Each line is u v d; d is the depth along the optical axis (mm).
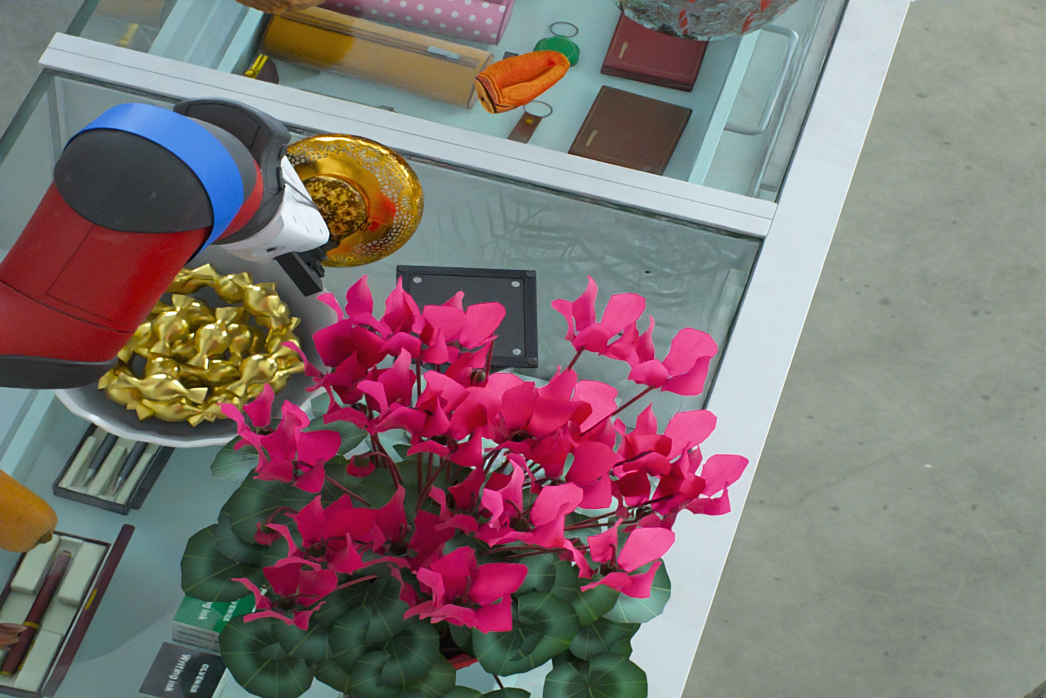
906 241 2879
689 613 1542
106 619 1934
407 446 1366
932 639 2581
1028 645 2590
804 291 1695
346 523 1215
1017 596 2623
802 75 1830
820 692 2531
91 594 1852
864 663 2556
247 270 1598
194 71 1743
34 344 1245
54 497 1990
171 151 1231
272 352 1533
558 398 1223
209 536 1384
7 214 2752
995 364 2793
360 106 1742
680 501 1276
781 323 1677
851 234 2875
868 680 2545
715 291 1818
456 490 1224
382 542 1223
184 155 1233
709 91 2315
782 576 2603
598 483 1210
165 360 1540
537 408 1242
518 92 1731
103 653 1917
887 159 2946
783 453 2691
